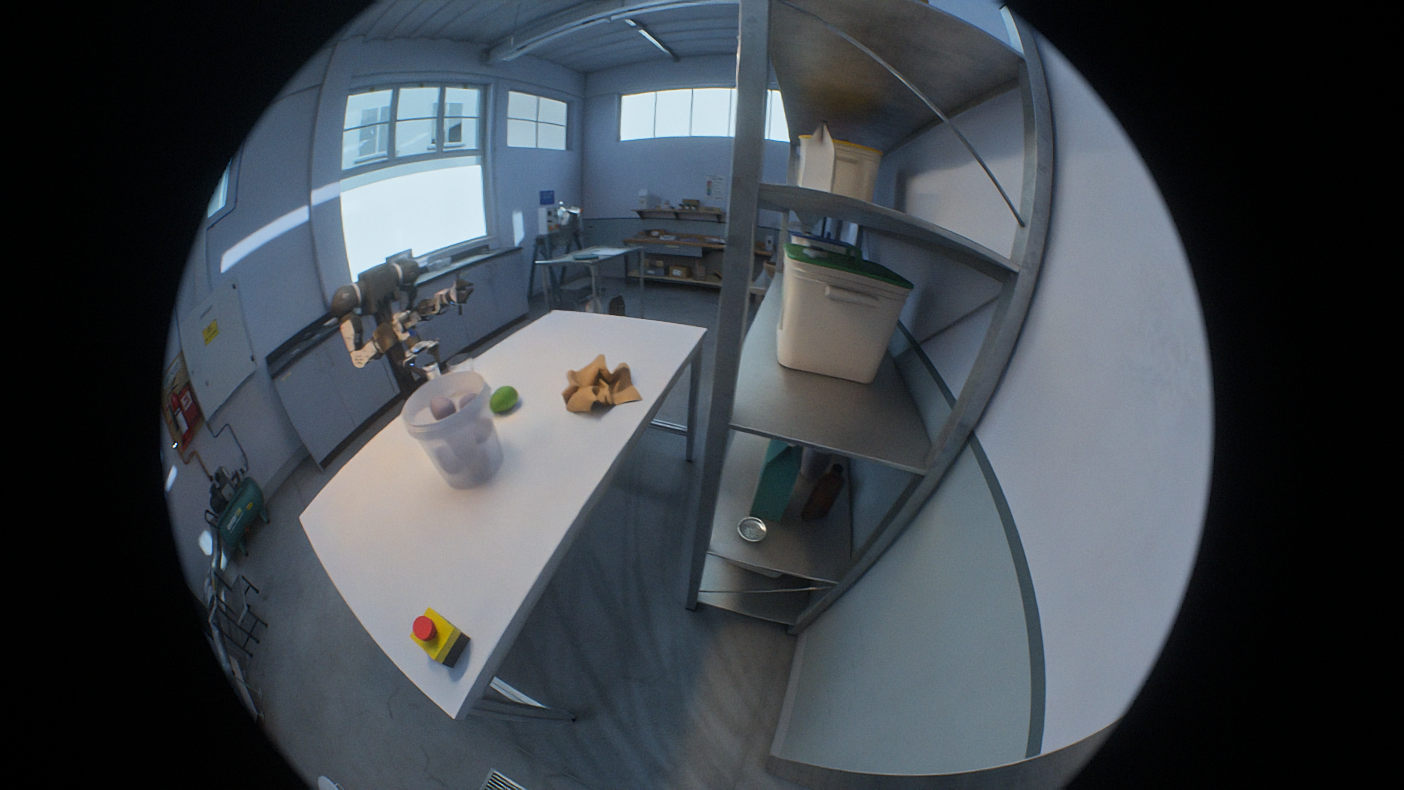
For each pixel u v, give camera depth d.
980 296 0.401
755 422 0.560
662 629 1.069
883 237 1.048
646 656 0.978
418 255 2.298
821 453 0.952
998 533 0.283
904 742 0.239
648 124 3.455
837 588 0.760
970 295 0.437
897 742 0.253
